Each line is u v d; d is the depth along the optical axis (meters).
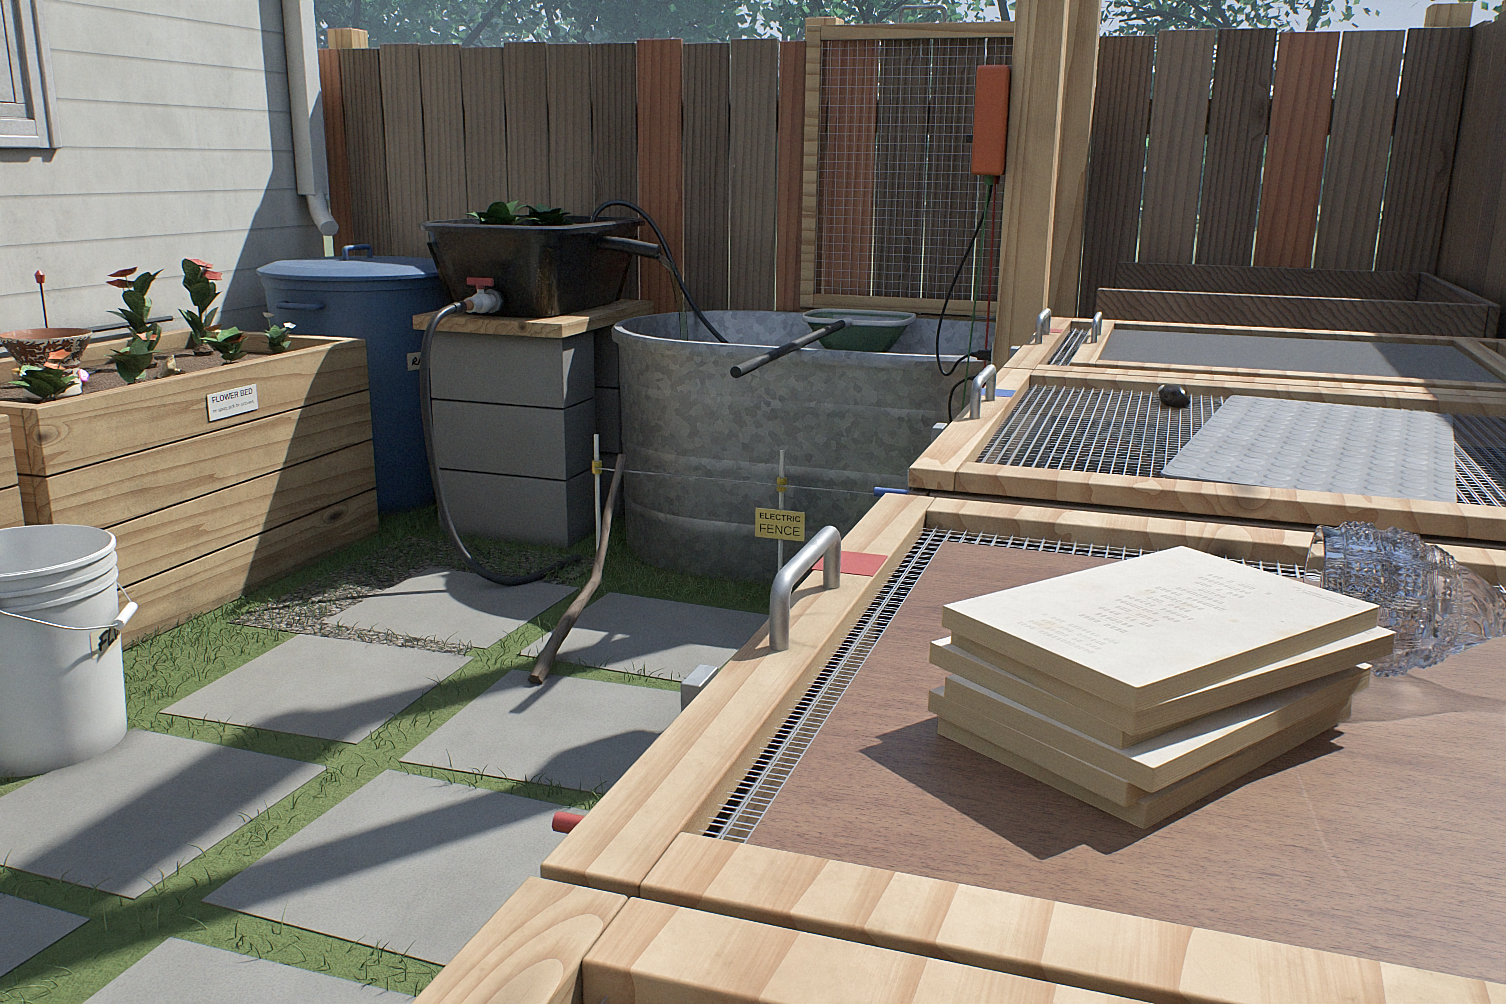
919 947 0.474
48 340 2.636
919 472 1.202
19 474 2.469
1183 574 0.717
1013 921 0.486
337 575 3.134
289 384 3.089
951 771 0.626
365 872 1.856
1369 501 1.102
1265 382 1.700
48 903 1.775
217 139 3.626
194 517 2.826
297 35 3.826
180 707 2.400
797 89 3.539
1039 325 2.024
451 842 1.940
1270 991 0.446
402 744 2.267
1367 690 0.729
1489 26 2.844
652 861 0.525
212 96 3.592
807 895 0.501
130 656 2.647
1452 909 0.515
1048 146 2.390
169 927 1.723
